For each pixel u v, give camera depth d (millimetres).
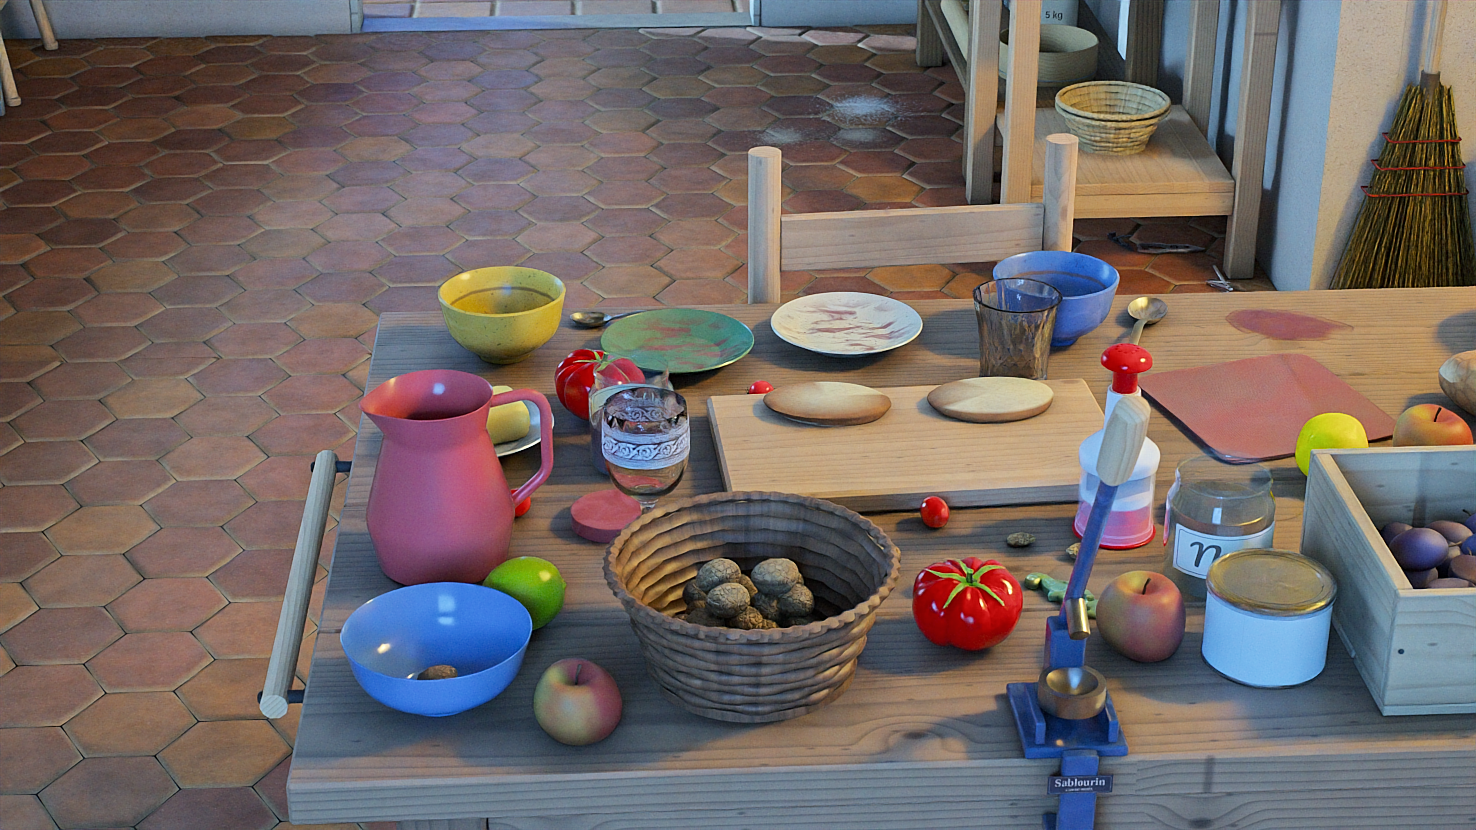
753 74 5817
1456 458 2053
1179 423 2342
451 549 2025
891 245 2644
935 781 1824
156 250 4788
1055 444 2251
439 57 5938
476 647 1938
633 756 1827
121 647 3423
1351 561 1944
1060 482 2186
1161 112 4654
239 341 4387
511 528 2075
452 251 4784
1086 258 2549
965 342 2523
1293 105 4467
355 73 5825
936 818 1908
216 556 3662
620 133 5424
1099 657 1955
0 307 4528
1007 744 1841
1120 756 1827
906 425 2288
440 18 6227
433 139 5389
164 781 3122
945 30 5524
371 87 5727
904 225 2635
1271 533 2028
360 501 2200
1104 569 2086
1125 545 2119
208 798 3087
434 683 1813
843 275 4678
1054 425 2287
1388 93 4234
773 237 2612
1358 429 2204
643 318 2533
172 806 3071
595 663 1948
